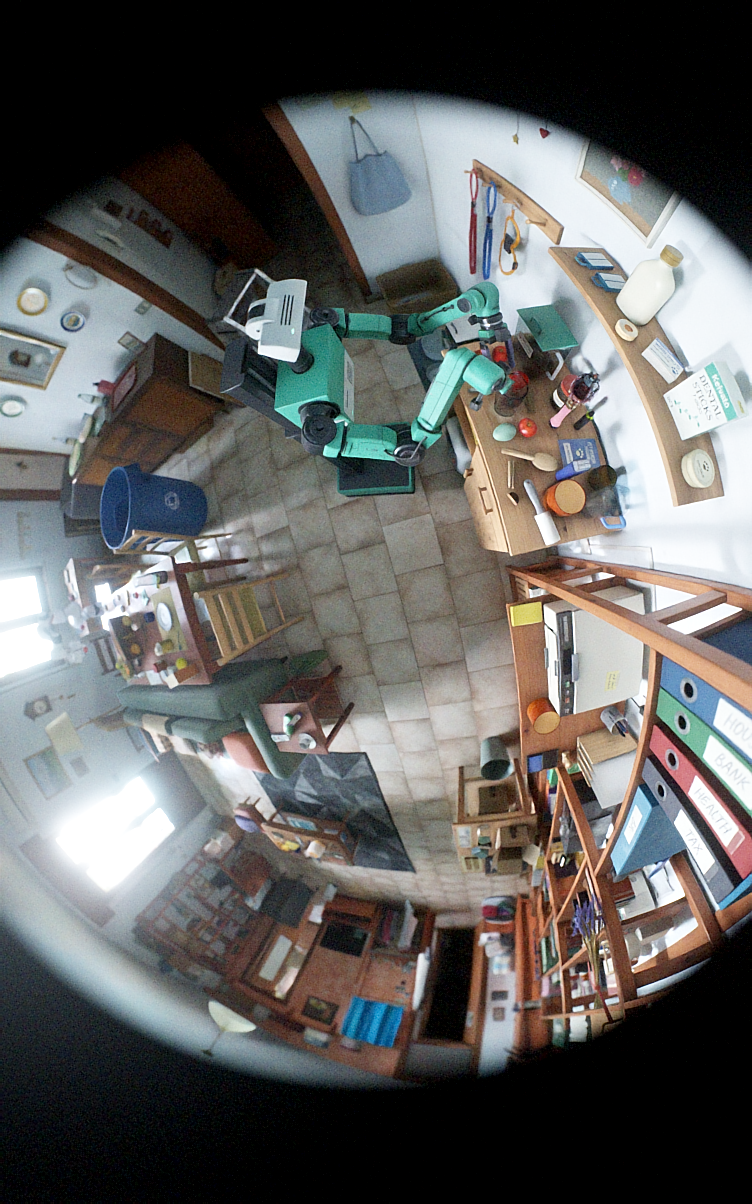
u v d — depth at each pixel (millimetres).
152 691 1679
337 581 1847
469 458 1173
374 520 1704
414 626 1753
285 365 562
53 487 1988
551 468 699
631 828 310
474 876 2064
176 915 1623
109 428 1236
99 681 2359
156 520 1594
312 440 602
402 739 1934
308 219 1247
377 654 1860
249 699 1538
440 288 1214
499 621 1594
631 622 369
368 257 969
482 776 1516
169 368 1153
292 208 1222
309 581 1907
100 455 1432
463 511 1545
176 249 796
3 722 1047
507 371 444
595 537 902
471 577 1600
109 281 467
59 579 2077
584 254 212
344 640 1911
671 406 261
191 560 1630
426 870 2221
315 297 1477
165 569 1326
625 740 691
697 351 172
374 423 1586
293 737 1507
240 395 550
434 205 574
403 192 472
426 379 1416
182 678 1257
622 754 661
